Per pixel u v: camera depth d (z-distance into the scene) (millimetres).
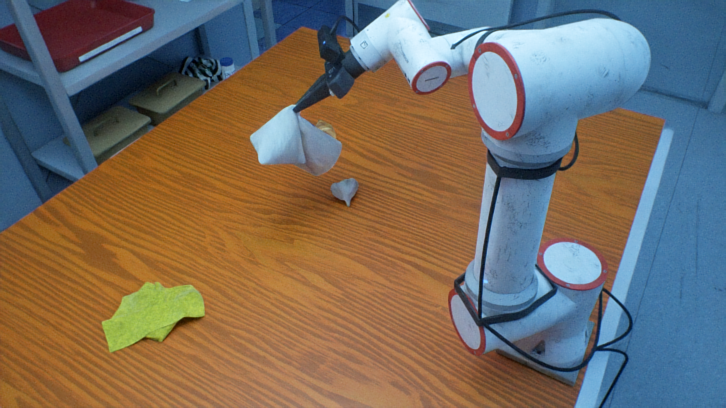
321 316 1145
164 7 1847
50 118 1929
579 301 924
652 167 1491
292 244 1295
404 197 1410
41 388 1034
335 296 1183
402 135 1606
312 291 1193
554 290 898
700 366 1834
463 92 1773
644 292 2060
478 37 986
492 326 880
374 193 1423
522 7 3129
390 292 1189
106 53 1616
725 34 3566
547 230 1319
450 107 1710
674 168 2585
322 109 1710
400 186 1442
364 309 1157
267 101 1747
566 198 1401
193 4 1862
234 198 1415
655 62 3312
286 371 1054
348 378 1042
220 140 1598
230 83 1830
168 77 2075
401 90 1786
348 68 1102
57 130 1967
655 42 3497
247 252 1278
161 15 1801
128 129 1831
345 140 1591
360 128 1634
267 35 2136
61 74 1529
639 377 1807
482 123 703
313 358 1074
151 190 1441
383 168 1496
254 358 1075
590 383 1032
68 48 1635
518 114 625
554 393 1015
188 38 2341
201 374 1051
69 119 1519
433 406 999
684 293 2054
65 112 1502
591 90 640
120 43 1652
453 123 1647
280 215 1367
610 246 1279
